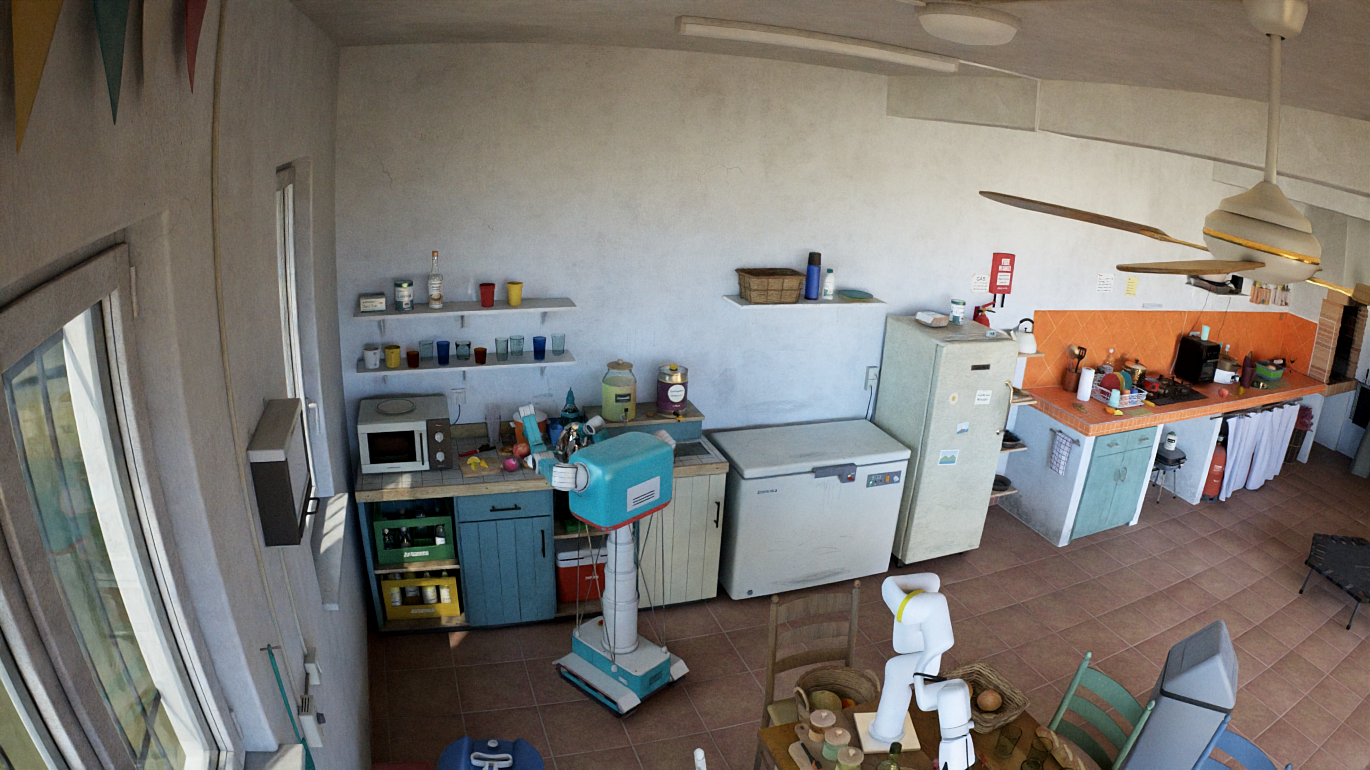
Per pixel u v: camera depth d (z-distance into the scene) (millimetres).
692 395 4506
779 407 4734
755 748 3234
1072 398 5280
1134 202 5331
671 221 4143
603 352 4239
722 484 4076
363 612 3605
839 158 4363
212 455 1242
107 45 594
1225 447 5696
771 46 3370
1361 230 6088
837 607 2968
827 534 4398
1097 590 4504
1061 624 4162
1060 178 4987
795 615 2912
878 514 4489
